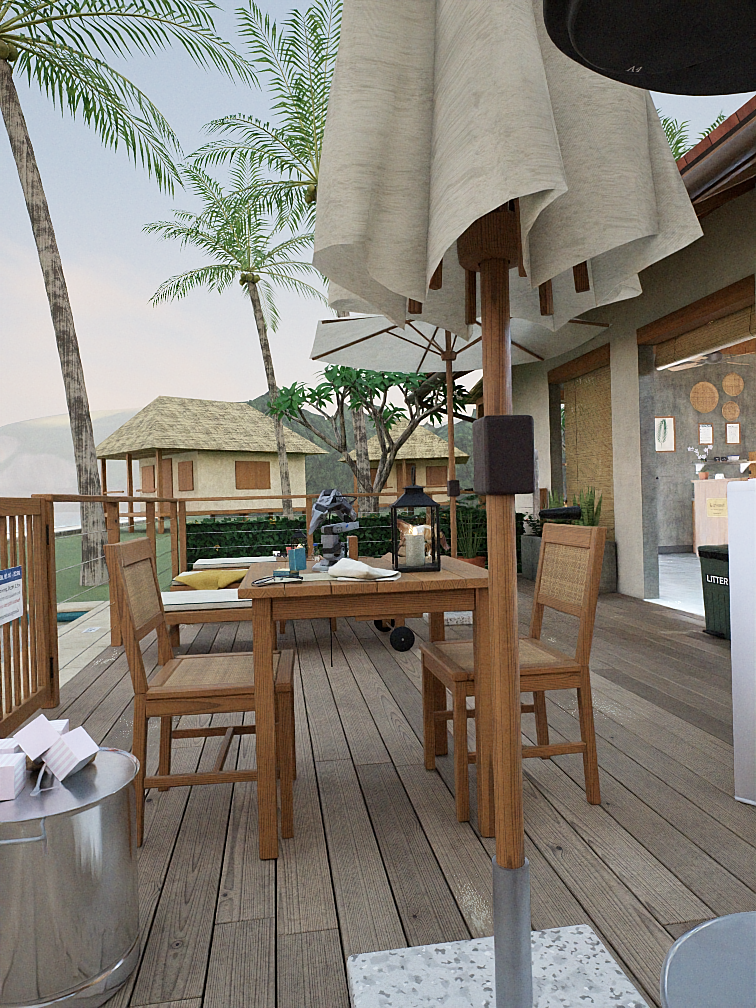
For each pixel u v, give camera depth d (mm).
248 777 1945
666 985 175
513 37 859
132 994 1368
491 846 1875
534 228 974
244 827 2025
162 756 2294
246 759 2560
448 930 1517
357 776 2402
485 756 1912
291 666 2143
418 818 2061
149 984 1373
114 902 1343
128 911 1385
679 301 5424
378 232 1029
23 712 2922
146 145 11070
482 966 1305
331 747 2660
